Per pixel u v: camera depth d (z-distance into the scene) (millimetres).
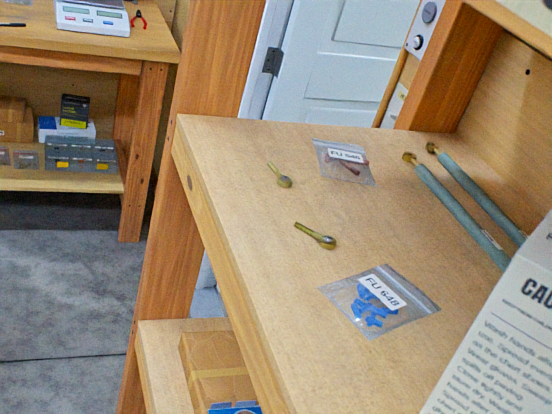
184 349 1006
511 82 909
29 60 2211
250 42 827
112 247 2716
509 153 909
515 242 767
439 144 966
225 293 658
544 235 409
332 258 664
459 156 946
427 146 932
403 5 2047
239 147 819
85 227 2787
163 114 2955
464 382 436
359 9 2008
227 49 824
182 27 2655
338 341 564
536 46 276
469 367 430
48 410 2007
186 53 819
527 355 401
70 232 2737
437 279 675
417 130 992
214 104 868
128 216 2681
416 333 596
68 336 2266
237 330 622
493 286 688
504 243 767
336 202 760
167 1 2752
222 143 818
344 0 1978
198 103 861
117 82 2917
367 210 760
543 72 856
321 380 522
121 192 2646
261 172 779
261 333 561
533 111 870
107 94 2940
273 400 535
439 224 770
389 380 539
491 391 425
